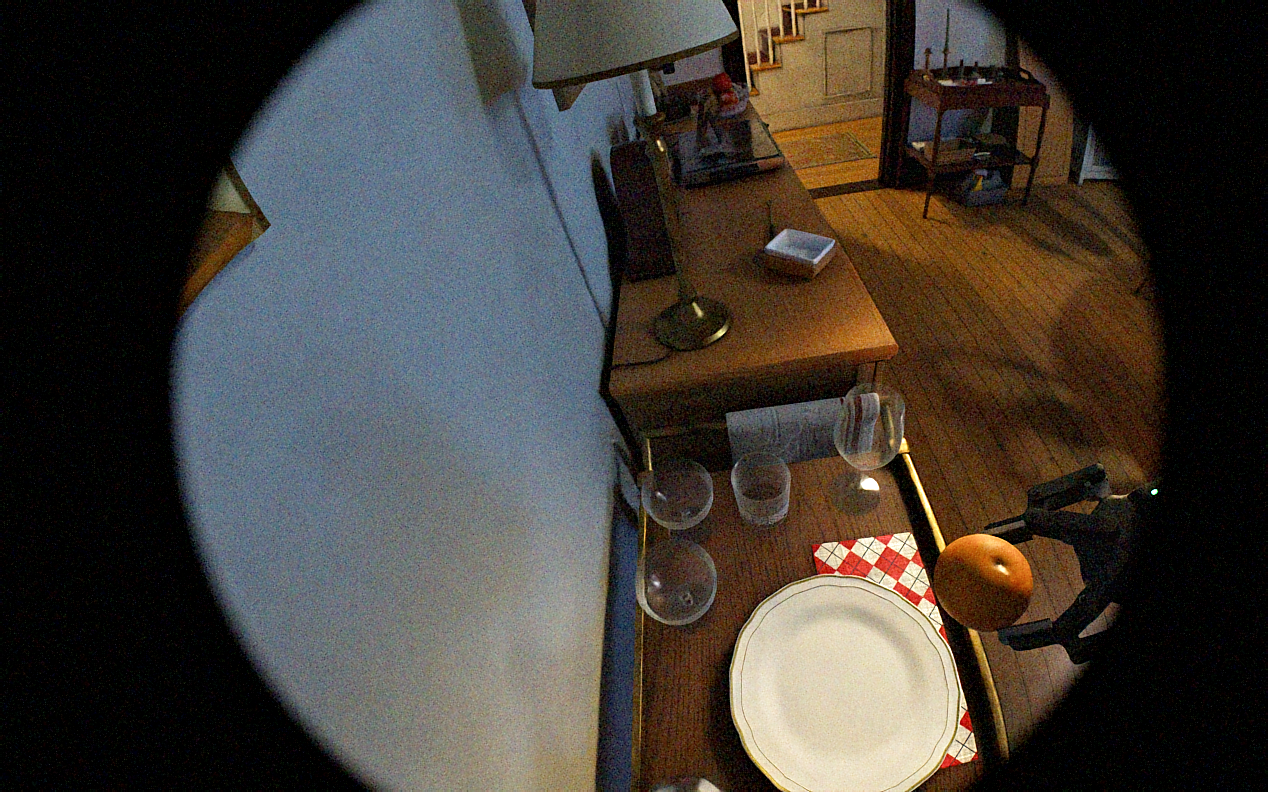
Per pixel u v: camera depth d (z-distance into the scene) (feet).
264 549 0.597
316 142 0.781
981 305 6.390
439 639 0.956
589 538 2.014
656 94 6.201
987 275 6.820
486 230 1.478
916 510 2.011
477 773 0.956
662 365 2.479
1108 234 6.932
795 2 12.609
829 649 1.675
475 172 1.441
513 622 1.278
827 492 2.176
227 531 0.539
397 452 0.939
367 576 0.795
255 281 0.642
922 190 9.078
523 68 1.982
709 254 3.184
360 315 0.882
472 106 1.457
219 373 0.565
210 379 0.548
